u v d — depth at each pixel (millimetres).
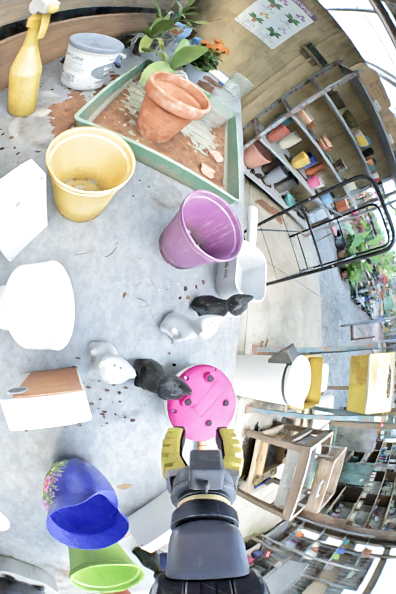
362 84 755
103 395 252
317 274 2942
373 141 1508
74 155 236
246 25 792
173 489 102
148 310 326
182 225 274
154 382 241
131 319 306
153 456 263
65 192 200
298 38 788
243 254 442
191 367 287
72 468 151
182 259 328
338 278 3736
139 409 276
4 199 125
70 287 236
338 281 3688
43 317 222
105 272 297
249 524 1185
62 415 123
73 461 170
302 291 2472
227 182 520
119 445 240
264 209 2336
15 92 164
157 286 345
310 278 2724
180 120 338
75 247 275
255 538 1103
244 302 303
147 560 129
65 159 228
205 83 677
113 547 113
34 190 158
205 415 257
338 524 1065
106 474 210
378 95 790
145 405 284
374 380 918
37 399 115
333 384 2738
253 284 433
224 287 389
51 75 260
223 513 72
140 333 310
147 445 264
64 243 265
